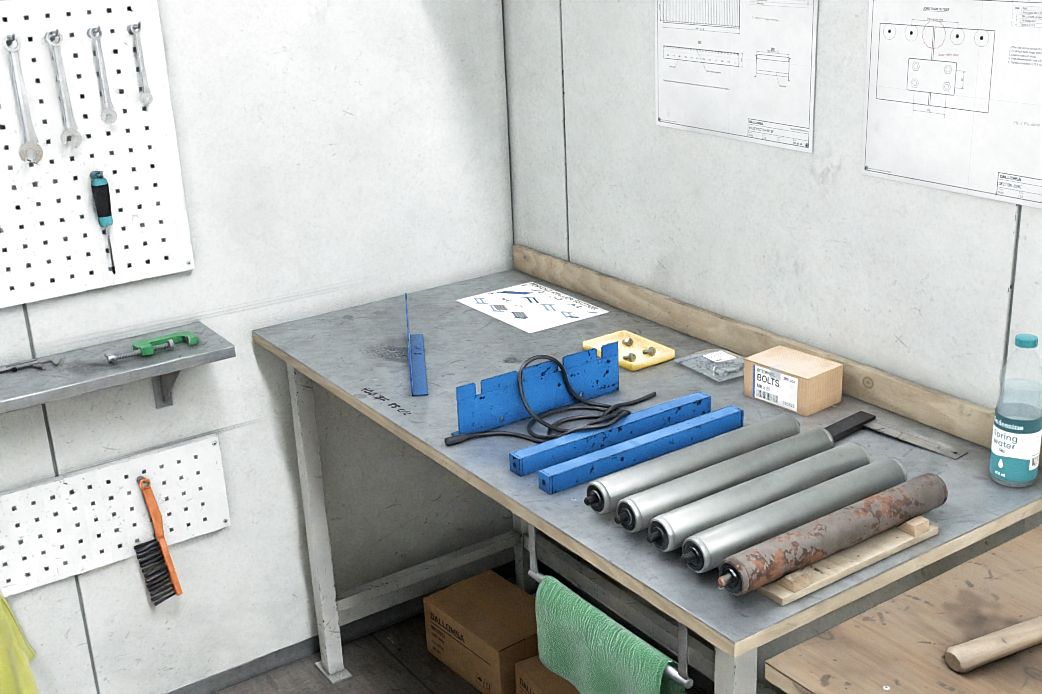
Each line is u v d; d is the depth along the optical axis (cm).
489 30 282.4
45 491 250.2
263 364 272.5
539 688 260.2
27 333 242.1
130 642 272.0
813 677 140.5
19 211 233.2
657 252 256.5
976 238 190.1
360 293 281.5
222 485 272.2
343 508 294.2
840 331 218.3
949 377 200.5
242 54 251.5
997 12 177.9
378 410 220.7
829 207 213.8
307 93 261.6
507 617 284.6
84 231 240.9
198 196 254.1
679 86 238.5
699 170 239.8
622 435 202.7
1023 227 182.8
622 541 172.0
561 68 270.0
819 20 206.2
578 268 277.9
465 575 320.9
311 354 250.1
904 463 190.9
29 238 235.5
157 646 276.0
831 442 188.5
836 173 210.7
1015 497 178.8
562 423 211.5
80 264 242.2
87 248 242.1
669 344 245.8
